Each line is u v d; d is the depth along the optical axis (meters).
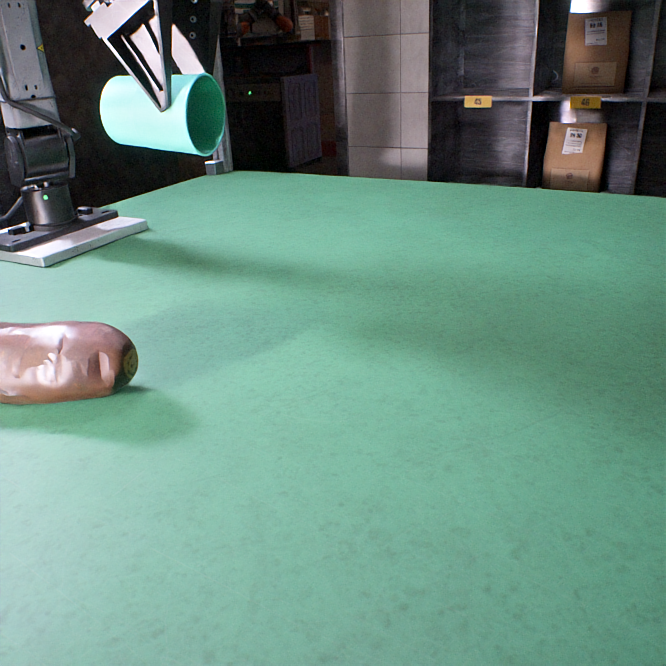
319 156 6.197
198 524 0.338
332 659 0.259
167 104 0.540
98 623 0.280
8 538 0.334
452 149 2.121
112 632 0.276
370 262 0.726
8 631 0.278
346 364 0.499
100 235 0.844
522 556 0.305
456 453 0.385
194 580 0.302
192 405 0.453
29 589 0.300
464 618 0.274
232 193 1.114
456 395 0.447
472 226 0.842
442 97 1.830
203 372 0.499
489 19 1.997
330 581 0.297
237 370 0.499
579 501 0.339
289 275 0.699
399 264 0.714
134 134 0.577
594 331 0.530
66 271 0.756
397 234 0.825
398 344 0.527
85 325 0.448
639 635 0.260
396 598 0.286
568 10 1.884
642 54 1.843
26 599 0.295
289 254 0.769
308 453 0.393
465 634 0.266
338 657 0.259
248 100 5.647
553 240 0.769
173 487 0.368
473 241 0.780
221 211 0.994
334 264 0.726
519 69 2.020
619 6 1.818
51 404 0.464
